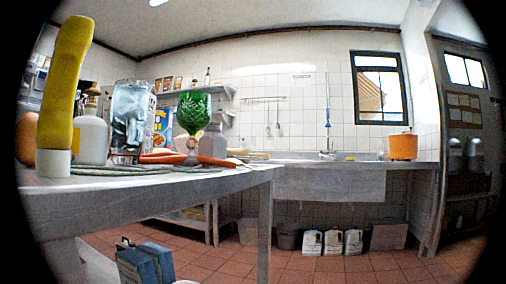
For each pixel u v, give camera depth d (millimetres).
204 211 2113
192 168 353
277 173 716
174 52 3191
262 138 2686
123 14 2021
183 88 2734
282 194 1901
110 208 147
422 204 1772
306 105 2558
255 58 2778
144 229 2290
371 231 1934
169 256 842
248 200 2690
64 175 134
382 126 2288
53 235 87
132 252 746
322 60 2528
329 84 2492
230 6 2202
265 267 743
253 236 2165
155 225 2510
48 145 117
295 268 1658
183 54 3130
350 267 1584
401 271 1327
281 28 2580
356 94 2436
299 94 2589
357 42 2407
